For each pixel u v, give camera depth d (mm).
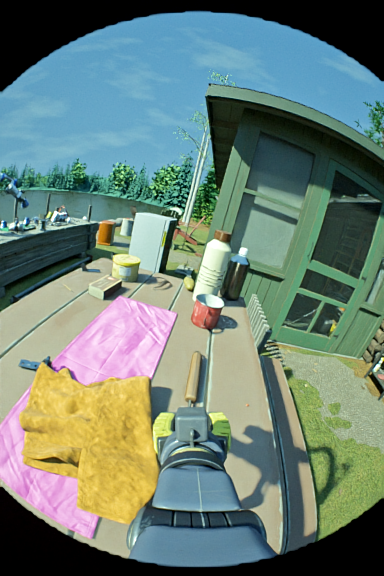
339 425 1050
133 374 367
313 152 1349
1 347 276
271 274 1802
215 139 2261
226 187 1578
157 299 694
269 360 1021
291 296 1867
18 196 1390
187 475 76
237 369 467
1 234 1407
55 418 193
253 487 194
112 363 375
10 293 1453
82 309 513
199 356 443
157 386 362
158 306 652
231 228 1709
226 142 2263
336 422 1082
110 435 212
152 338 490
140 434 240
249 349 558
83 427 203
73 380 280
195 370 399
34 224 2042
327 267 1720
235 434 295
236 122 1659
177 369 421
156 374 391
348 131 987
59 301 507
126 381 300
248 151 1439
